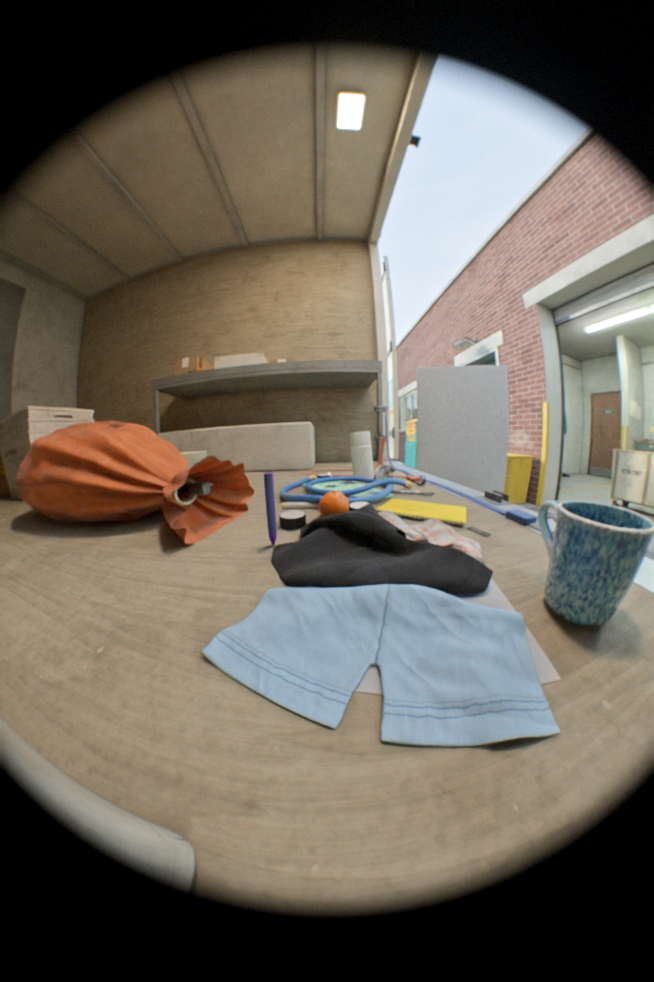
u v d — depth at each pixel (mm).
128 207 558
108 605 152
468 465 1498
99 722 53
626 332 1705
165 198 611
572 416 3665
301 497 495
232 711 88
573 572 113
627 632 76
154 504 376
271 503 299
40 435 482
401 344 5897
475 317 2651
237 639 138
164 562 249
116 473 319
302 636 146
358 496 567
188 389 1171
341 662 126
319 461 1509
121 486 315
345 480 787
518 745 50
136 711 70
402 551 255
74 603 138
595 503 136
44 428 498
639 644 60
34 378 873
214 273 1238
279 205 878
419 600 162
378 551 274
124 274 1099
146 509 387
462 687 91
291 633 146
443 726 74
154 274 1194
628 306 1214
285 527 371
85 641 103
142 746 52
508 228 1440
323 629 152
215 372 1060
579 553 109
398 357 6271
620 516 112
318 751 70
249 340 1353
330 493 421
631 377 1964
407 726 78
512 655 102
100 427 401
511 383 2243
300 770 59
